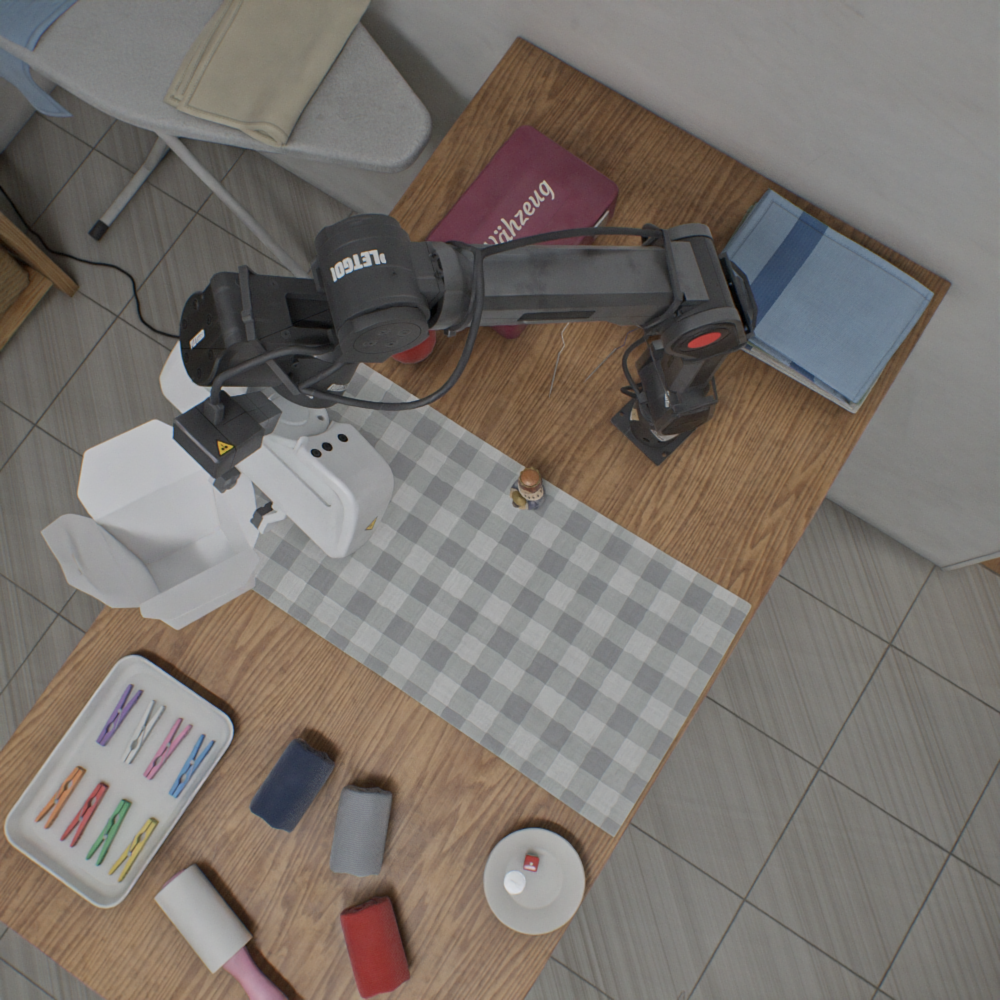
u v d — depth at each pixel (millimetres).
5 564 2026
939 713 1949
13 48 1248
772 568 1105
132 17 1252
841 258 1117
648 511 1120
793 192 1200
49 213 2180
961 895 1882
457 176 1203
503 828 1054
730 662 1973
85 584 726
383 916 996
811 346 1101
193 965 1030
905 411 1518
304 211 2174
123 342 2119
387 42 1449
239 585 735
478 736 1072
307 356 618
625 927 1877
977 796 1917
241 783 1066
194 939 989
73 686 1088
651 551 1109
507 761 1066
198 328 589
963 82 907
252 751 1072
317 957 1030
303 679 1087
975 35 855
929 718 1947
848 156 1086
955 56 887
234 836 1055
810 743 1940
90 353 2116
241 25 1242
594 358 1156
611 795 1058
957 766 1929
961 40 868
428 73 1459
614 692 1079
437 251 586
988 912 1875
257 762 1070
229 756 1071
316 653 1092
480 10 1245
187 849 1053
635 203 1194
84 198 2186
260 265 2150
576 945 1871
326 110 1224
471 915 1037
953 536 1831
